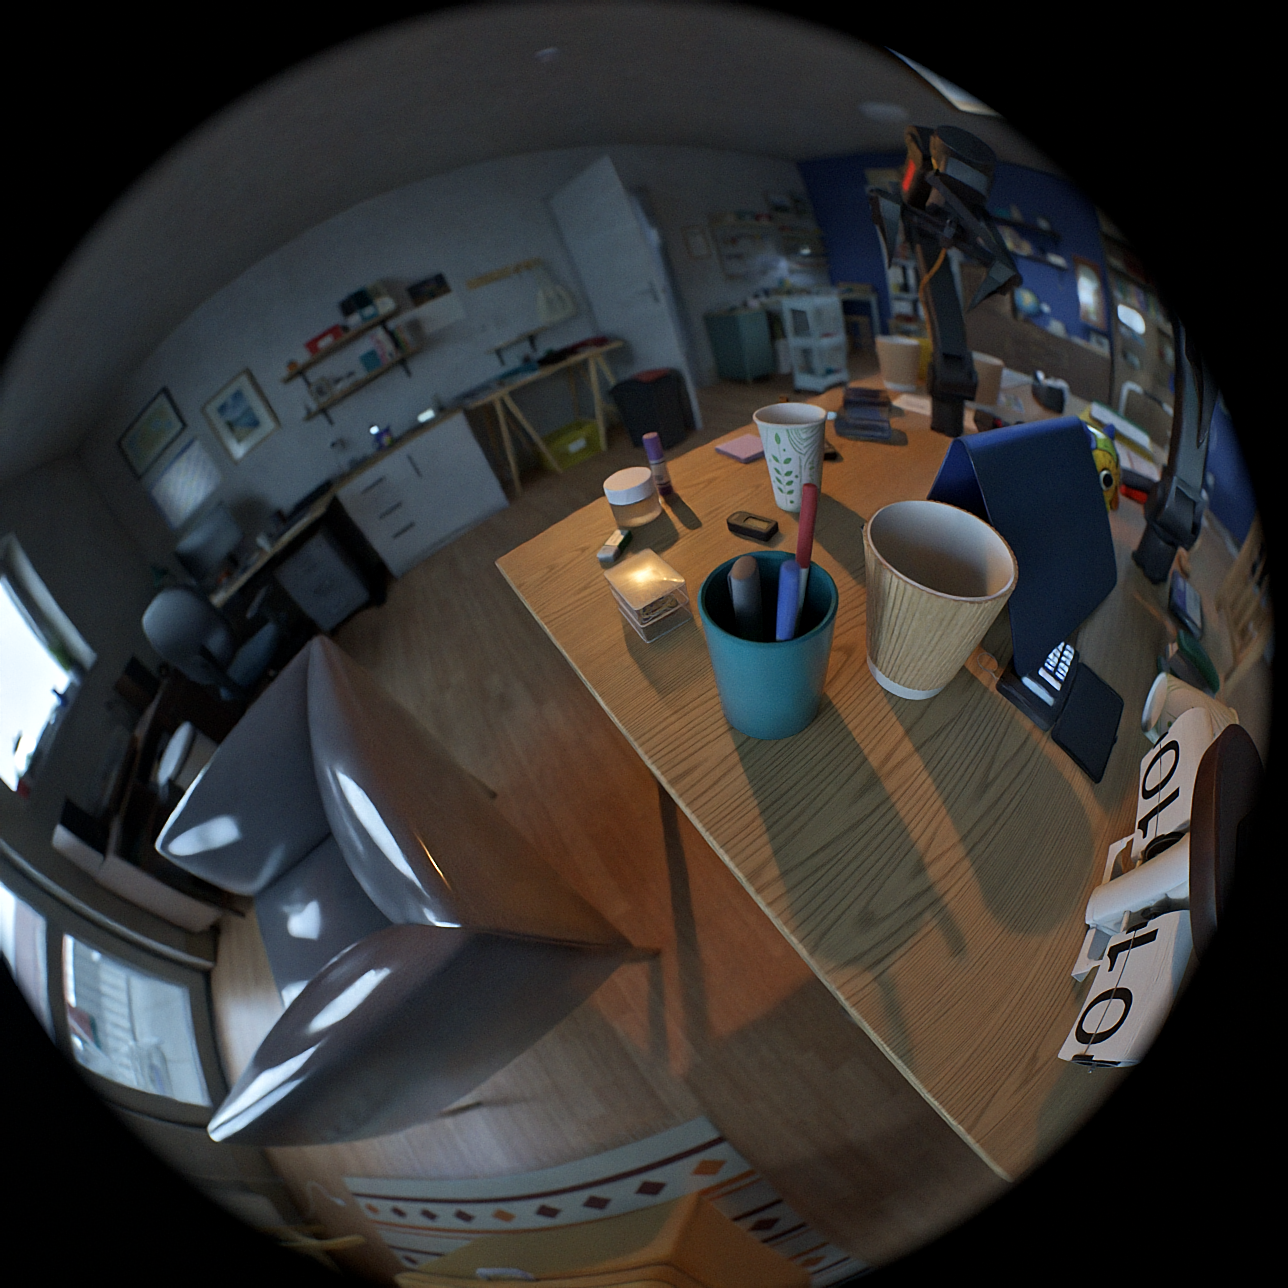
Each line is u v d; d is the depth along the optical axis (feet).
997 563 0.563
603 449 8.865
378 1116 0.795
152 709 3.722
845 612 1.010
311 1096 0.518
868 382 2.120
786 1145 1.141
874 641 0.777
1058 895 0.360
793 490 1.282
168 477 4.980
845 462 1.491
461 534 8.343
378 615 7.305
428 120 1.860
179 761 3.108
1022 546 0.597
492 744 4.311
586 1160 1.379
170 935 2.588
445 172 4.034
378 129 1.560
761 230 7.530
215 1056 1.822
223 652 4.184
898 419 1.652
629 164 5.229
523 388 8.498
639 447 8.425
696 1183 1.066
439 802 1.416
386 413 7.318
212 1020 2.324
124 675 3.583
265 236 2.776
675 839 3.068
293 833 1.954
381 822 1.115
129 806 2.793
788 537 1.280
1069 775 0.484
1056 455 0.545
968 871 0.511
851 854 0.644
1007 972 0.335
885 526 0.727
